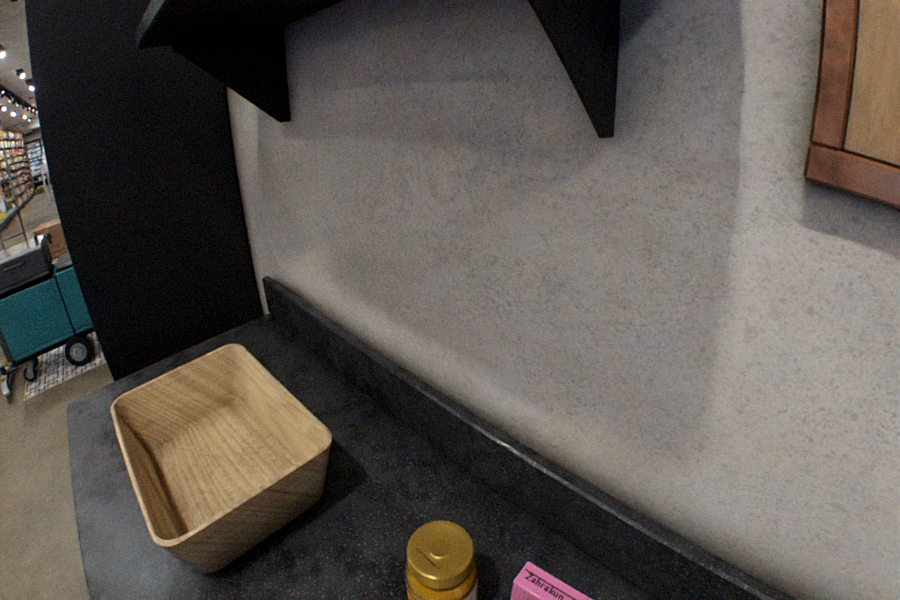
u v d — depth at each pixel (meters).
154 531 0.328
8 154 8.319
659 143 0.271
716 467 0.312
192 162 0.795
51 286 2.038
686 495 0.341
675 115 0.255
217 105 0.794
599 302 0.352
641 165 0.286
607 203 0.317
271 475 0.506
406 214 0.498
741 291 0.261
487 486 0.504
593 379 0.381
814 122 0.180
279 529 0.444
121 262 0.740
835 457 0.233
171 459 0.516
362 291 0.630
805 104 0.192
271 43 0.561
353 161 0.541
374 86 0.463
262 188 0.797
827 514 0.244
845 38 0.149
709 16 0.214
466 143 0.398
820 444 0.241
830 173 0.182
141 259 0.772
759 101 0.212
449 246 0.463
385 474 0.522
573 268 0.360
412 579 0.327
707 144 0.247
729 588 0.293
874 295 0.192
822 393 0.233
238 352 0.616
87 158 0.629
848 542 0.232
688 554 0.320
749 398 0.277
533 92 0.328
